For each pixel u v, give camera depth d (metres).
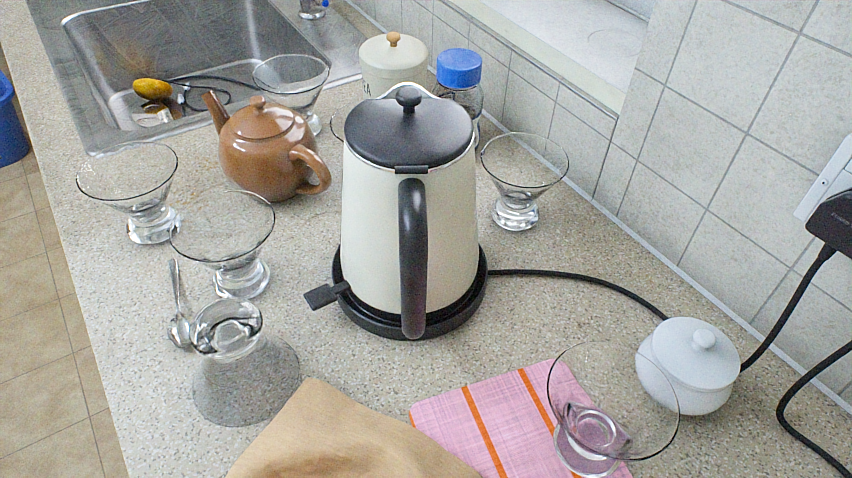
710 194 0.607
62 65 0.967
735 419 0.558
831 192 0.466
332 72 0.980
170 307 0.632
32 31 1.049
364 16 1.133
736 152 0.562
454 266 0.571
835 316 0.543
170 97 1.217
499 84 0.847
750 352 0.612
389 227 0.519
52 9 1.105
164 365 0.582
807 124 0.496
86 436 1.459
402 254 0.453
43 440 1.450
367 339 0.610
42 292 1.769
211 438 0.531
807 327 0.572
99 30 1.135
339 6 1.161
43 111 0.879
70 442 1.448
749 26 0.505
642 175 0.677
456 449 0.527
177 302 0.621
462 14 0.857
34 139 0.831
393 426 0.513
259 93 1.238
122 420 0.541
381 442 0.490
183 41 1.232
